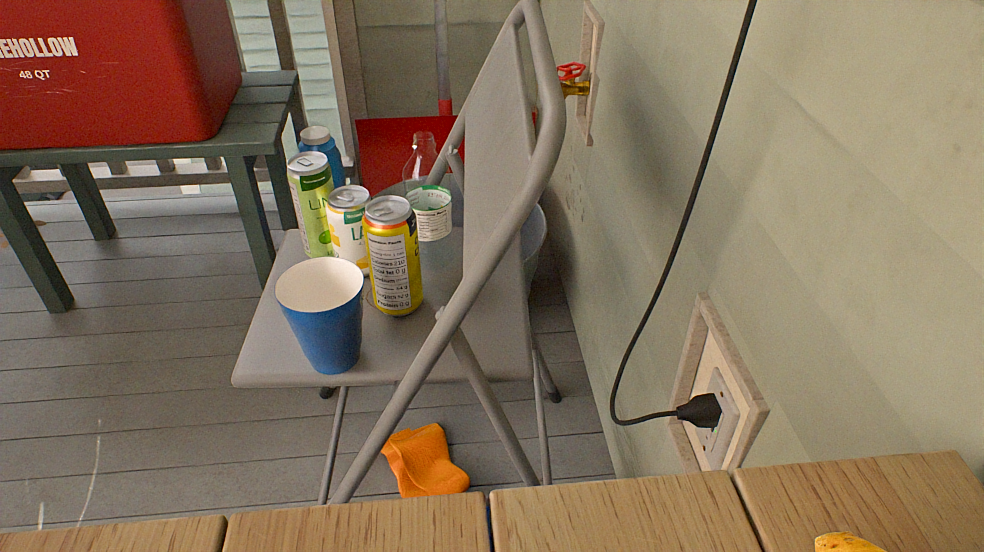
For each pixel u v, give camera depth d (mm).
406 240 802
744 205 640
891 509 328
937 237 394
